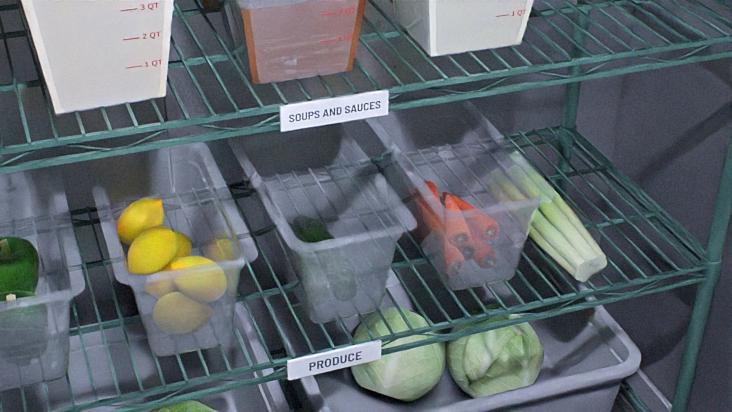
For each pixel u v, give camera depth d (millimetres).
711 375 1928
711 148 1813
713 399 1935
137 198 1795
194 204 1810
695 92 1827
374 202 1968
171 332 1458
